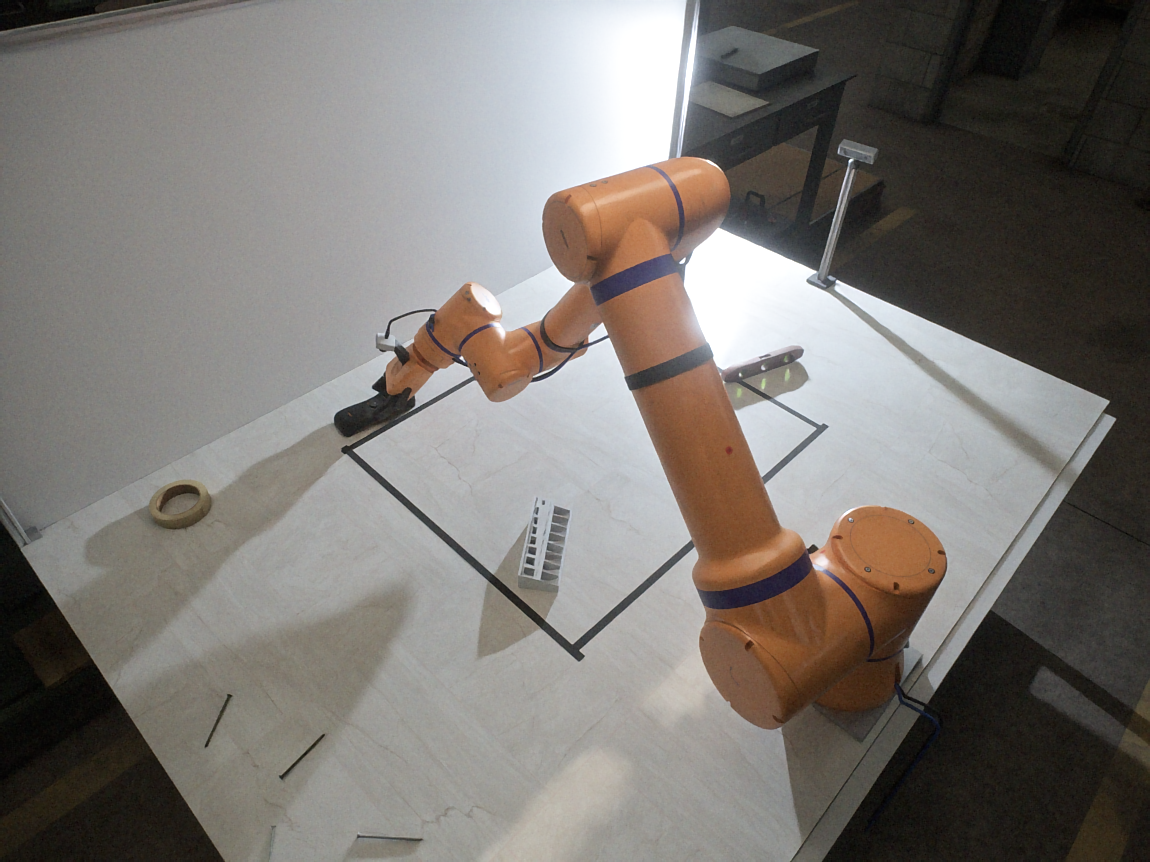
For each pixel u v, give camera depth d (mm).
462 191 1794
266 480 1552
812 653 990
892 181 4424
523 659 1277
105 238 1277
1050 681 2140
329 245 1602
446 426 1682
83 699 2024
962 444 1686
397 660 1269
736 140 2732
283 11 1307
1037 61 5869
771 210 3789
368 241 1669
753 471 1016
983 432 1716
